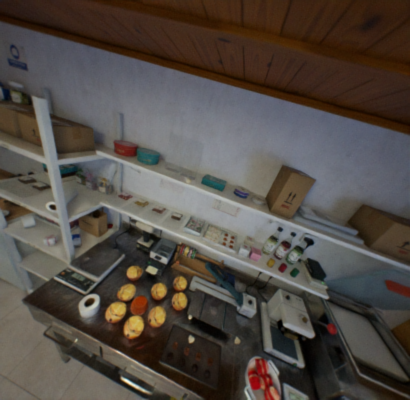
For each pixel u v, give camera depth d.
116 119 0.929
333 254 0.953
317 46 0.357
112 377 1.039
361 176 0.757
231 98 0.770
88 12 0.543
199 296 0.924
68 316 0.723
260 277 1.178
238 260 0.854
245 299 0.951
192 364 0.694
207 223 1.081
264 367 0.705
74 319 0.720
